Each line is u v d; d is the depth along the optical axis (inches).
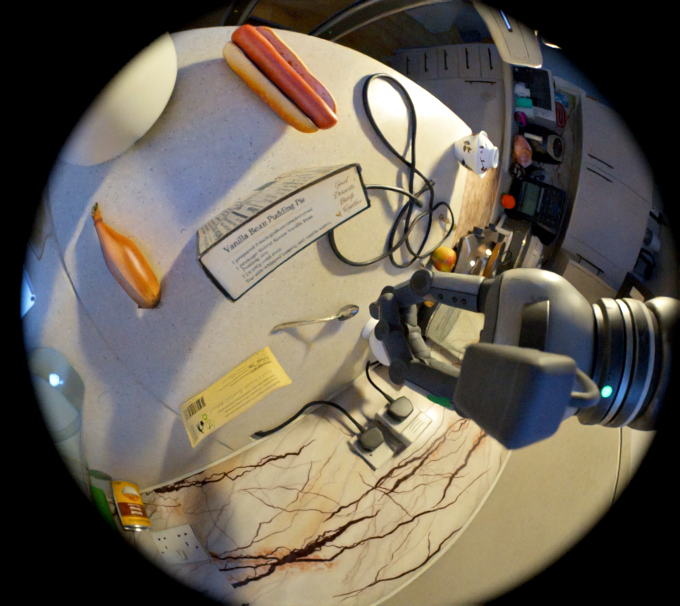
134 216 3.07
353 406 16.46
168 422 6.42
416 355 5.53
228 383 7.57
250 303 7.70
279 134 4.92
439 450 12.67
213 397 7.05
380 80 5.30
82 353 2.36
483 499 8.11
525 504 4.19
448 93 24.48
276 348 9.92
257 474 10.49
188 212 4.41
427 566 4.19
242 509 7.69
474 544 4.08
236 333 7.82
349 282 11.35
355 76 4.68
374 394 17.51
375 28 16.26
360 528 7.70
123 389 4.16
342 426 14.84
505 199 26.96
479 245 20.70
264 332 8.91
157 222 3.77
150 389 5.32
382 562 5.10
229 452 11.09
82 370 2.32
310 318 10.62
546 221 27.64
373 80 5.17
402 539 6.69
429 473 11.11
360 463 12.19
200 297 6.00
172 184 3.56
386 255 11.79
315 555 5.54
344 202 4.44
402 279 15.40
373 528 7.67
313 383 14.09
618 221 12.53
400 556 5.41
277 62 2.33
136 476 4.50
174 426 6.78
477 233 19.98
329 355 13.65
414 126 7.96
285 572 3.78
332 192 4.09
